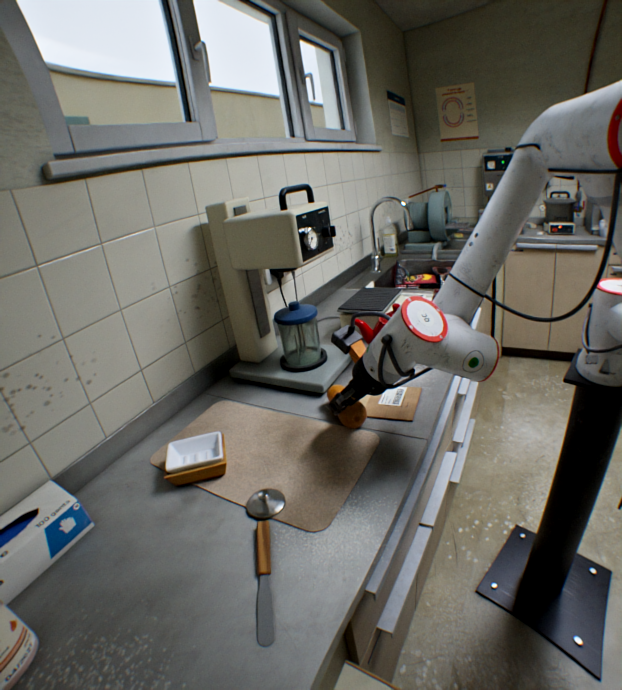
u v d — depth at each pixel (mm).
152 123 877
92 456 707
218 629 405
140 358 820
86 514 571
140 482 688
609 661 917
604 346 702
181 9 891
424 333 515
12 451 565
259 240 808
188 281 931
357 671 414
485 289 622
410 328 511
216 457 661
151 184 794
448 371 571
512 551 1244
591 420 768
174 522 586
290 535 540
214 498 633
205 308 992
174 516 599
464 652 977
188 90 988
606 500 1347
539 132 494
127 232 757
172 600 447
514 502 1468
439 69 2373
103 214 699
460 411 1269
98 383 725
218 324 1041
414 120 2642
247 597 446
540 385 2211
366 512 561
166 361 889
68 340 659
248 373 991
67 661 388
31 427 596
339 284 1662
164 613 429
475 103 2366
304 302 1418
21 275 565
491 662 943
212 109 1081
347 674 412
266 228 786
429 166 2749
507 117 2304
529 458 1682
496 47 2138
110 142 782
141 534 563
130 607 439
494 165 2308
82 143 721
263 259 825
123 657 382
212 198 972
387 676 802
